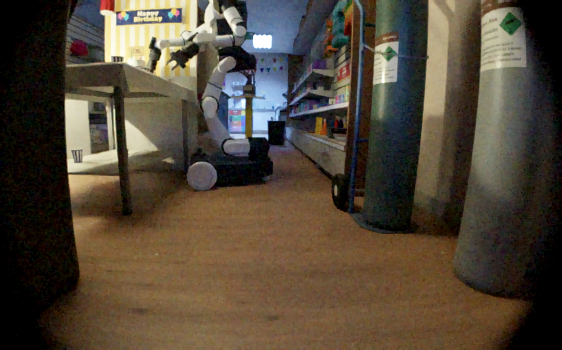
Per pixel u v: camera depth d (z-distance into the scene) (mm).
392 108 1071
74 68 1090
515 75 584
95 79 1099
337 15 2647
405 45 1008
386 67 1064
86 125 2382
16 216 488
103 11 1979
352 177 1350
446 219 1252
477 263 703
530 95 566
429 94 1427
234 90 9447
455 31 1173
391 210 1138
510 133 613
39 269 554
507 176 628
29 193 526
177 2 2124
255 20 6137
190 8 2139
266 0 5025
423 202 1463
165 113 2301
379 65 1097
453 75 1215
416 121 1069
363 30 1210
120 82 1107
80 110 2311
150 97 2247
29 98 501
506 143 623
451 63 1224
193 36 1556
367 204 1221
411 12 979
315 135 2837
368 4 1486
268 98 9542
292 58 6221
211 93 1896
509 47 583
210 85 1883
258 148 2058
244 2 1801
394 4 998
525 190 604
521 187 608
